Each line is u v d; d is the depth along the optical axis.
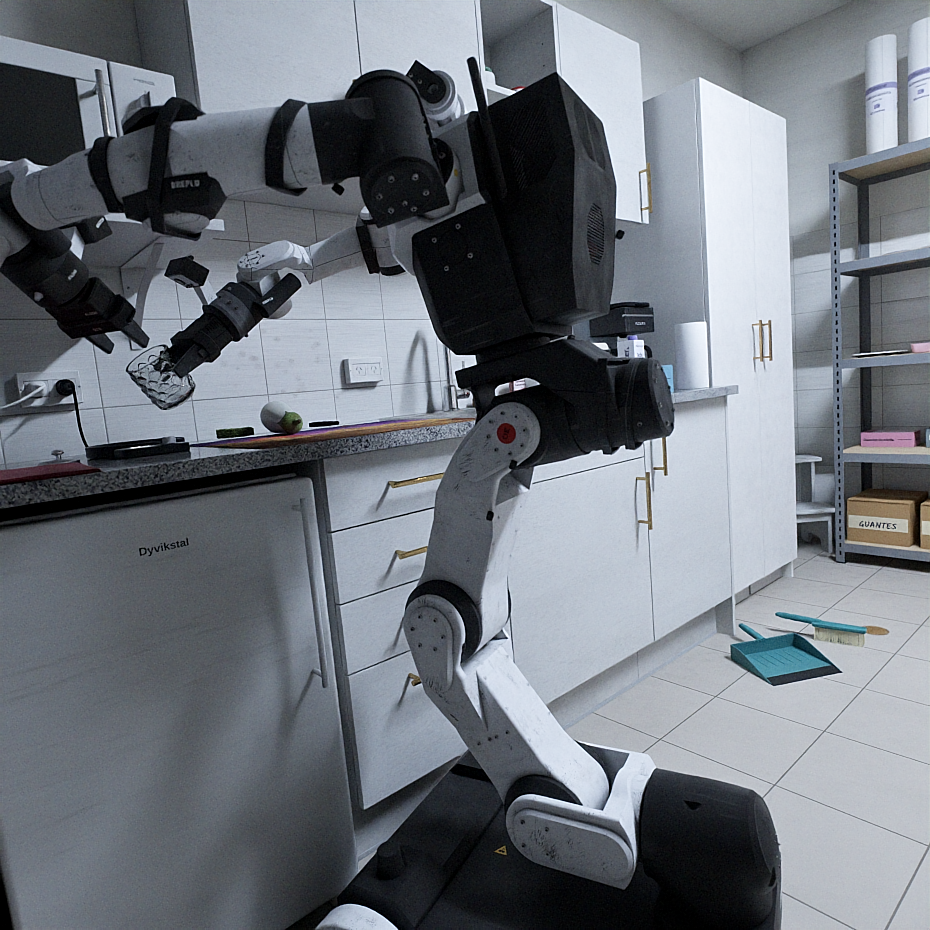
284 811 1.132
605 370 0.861
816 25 3.100
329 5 1.462
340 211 1.826
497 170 0.815
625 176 2.225
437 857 1.083
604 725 1.799
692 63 3.065
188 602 1.011
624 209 2.228
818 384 3.336
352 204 1.770
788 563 2.873
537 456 0.925
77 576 0.909
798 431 3.445
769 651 2.157
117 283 1.476
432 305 0.933
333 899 1.258
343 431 1.408
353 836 1.231
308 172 0.758
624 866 0.919
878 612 2.403
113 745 0.947
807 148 3.210
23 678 0.870
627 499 1.844
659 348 2.440
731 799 0.918
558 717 1.776
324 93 1.462
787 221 2.669
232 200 1.643
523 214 0.849
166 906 1.004
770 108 3.311
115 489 0.933
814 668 2.002
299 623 1.139
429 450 1.363
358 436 1.206
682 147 2.256
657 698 1.921
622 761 1.093
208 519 1.027
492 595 1.061
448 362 2.028
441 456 1.385
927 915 1.103
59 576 0.894
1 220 0.810
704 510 2.137
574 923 0.953
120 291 1.480
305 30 1.426
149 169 0.741
